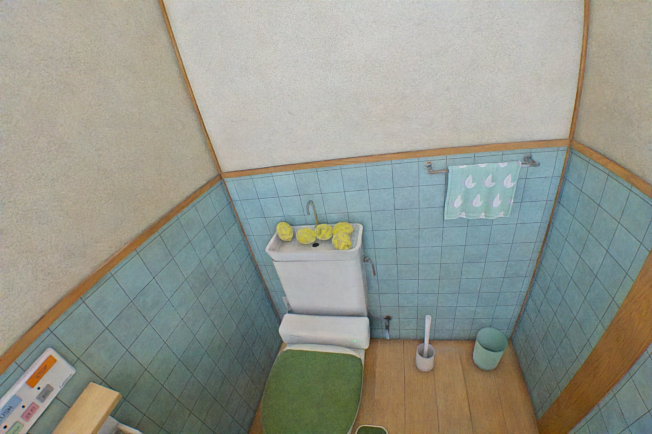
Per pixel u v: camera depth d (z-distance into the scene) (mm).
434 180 1030
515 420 1069
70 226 592
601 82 648
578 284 828
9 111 451
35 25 479
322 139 1038
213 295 1112
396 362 1472
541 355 1066
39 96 513
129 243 747
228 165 1184
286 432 854
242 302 1322
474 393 1230
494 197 923
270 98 990
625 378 549
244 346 1307
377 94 912
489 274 1214
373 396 1330
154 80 858
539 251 1096
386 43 822
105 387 572
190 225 1008
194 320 990
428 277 1294
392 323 1530
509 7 693
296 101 979
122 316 707
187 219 994
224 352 1149
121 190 738
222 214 1209
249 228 1351
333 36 840
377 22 795
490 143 918
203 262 1067
